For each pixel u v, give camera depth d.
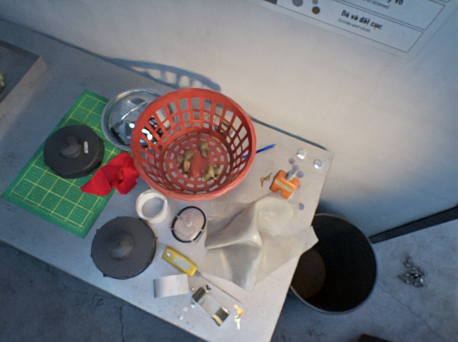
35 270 1.659
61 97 1.069
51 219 0.917
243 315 0.854
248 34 0.786
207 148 1.029
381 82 0.745
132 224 0.887
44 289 1.628
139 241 0.872
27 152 0.990
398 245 1.813
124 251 0.837
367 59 0.705
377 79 0.742
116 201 0.949
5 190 0.940
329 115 0.931
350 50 0.703
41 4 1.044
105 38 1.064
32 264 1.668
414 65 0.669
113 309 1.611
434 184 1.015
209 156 1.015
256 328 0.844
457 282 1.755
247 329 0.842
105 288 0.860
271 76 0.887
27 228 0.906
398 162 0.992
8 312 1.581
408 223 1.329
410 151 0.921
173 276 0.793
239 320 0.845
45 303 1.605
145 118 0.888
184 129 1.025
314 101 0.904
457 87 0.673
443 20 0.565
